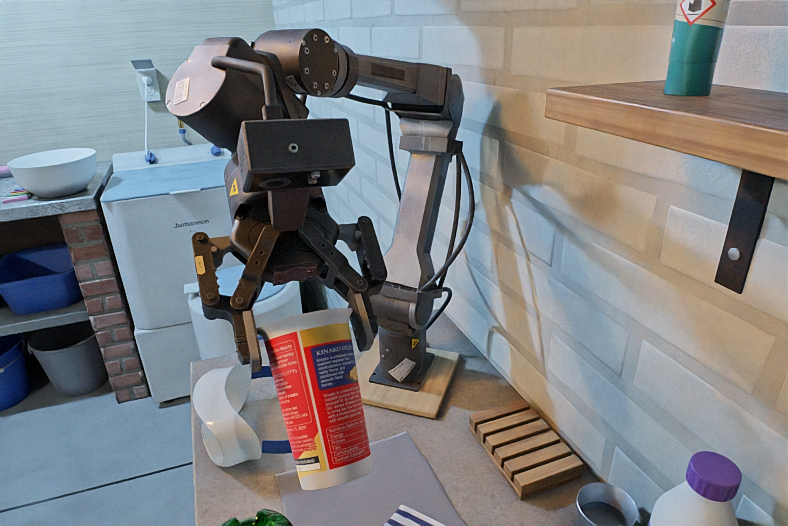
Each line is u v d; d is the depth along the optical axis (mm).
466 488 599
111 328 1913
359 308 369
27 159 1754
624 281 510
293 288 1630
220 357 854
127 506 1591
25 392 2080
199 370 823
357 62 501
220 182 1784
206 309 348
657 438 503
